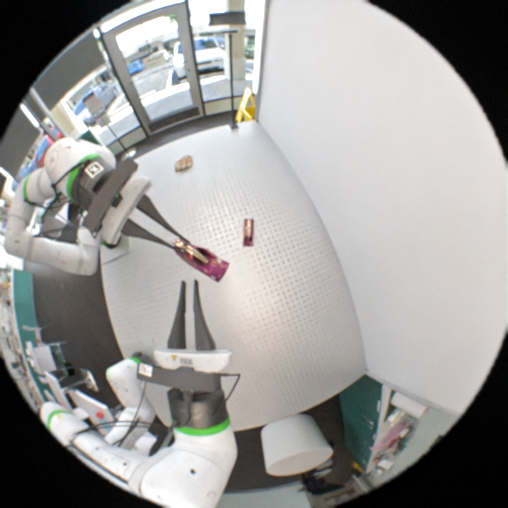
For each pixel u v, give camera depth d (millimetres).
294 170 807
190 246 273
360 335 600
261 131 899
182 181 777
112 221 193
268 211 742
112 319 572
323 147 508
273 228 721
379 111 204
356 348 582
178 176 783
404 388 234
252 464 658
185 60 898
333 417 951
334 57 175
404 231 300
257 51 991
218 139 866
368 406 487
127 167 161
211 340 217
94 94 511
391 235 355
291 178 798
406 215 279
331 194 595
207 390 125
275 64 405
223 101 1821
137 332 571
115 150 1715
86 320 1134
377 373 448
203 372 142
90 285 1261
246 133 887
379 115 213
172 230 264
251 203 749
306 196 773
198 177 782
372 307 507
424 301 242
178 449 66
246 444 841
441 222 166
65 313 1087
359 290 585
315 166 617
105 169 161
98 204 141
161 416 432
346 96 266
